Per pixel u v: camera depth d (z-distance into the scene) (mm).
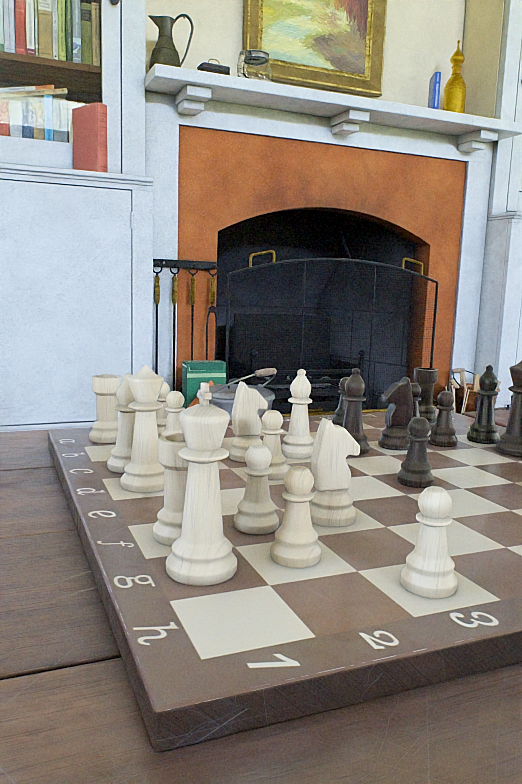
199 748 210
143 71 2113
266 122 2325
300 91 2172
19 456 543
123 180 2023
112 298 2078
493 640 255
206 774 199
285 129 2356
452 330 2806
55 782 194
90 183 1995
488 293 2773
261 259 3009
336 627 256
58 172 1939
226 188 2323
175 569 290
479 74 2771
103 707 229
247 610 267
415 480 439
